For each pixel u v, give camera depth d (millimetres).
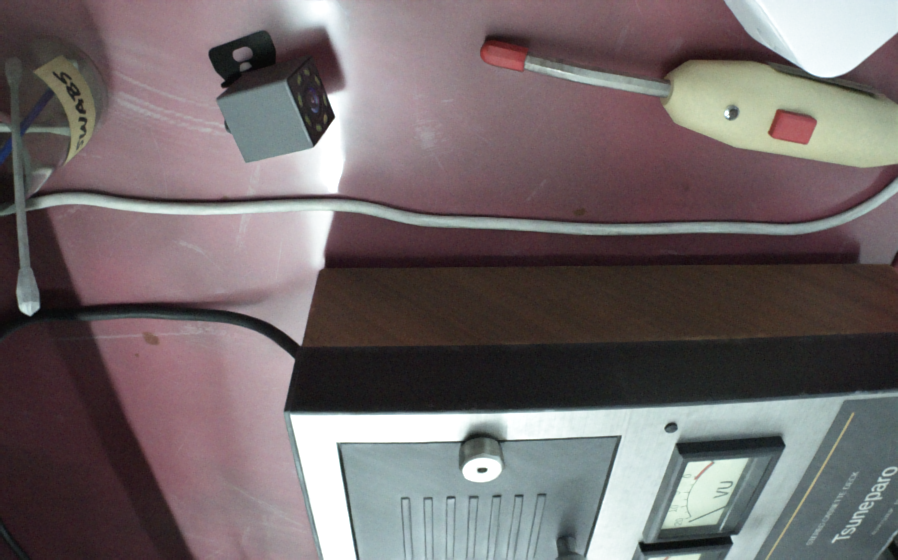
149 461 354
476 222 265
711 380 215
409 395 208
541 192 264
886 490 248
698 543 254
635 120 247
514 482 228
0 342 293
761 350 228
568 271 271
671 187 264
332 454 214
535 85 237
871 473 240
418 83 235
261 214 264
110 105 233
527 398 208
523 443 215
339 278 264
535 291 258
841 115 215
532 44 228
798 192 268
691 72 214
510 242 277
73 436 340
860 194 269
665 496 229
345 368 218
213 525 392
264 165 251
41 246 267
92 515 385
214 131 242
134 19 215
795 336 235
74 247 268
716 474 230
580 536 251
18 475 361
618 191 265
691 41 229
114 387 318
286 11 217
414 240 274
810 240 283
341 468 222
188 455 351
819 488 243
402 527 242
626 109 244
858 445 228
